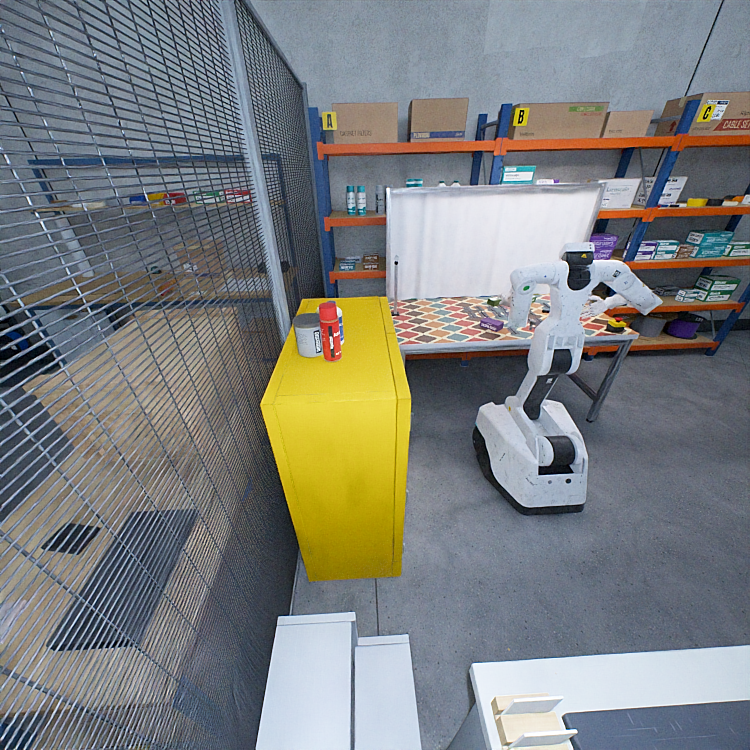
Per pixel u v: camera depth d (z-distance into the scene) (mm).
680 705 490
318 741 813
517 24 2224
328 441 1027
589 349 3111
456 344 1981
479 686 528
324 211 2377
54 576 362
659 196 2391
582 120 2173
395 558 1457
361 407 956
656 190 2366
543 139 2164
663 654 558
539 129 2186
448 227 2351
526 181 2358
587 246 1442
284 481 1126
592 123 2186
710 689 520
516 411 1908
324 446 1039
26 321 341
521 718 470
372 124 2141
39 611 816
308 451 1048
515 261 2510
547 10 2193
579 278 1471
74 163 2505
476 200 2264
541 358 1619
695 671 538
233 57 946
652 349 3145
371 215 2481
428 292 2611
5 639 767
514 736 455
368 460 1085
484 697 517
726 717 476
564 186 2202
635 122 2260
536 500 1711
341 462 1085
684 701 509
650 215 2457
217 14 890
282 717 850
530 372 1794
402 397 950
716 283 2871
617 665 547
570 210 2324
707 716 477
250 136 1064
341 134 2158
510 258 2480
